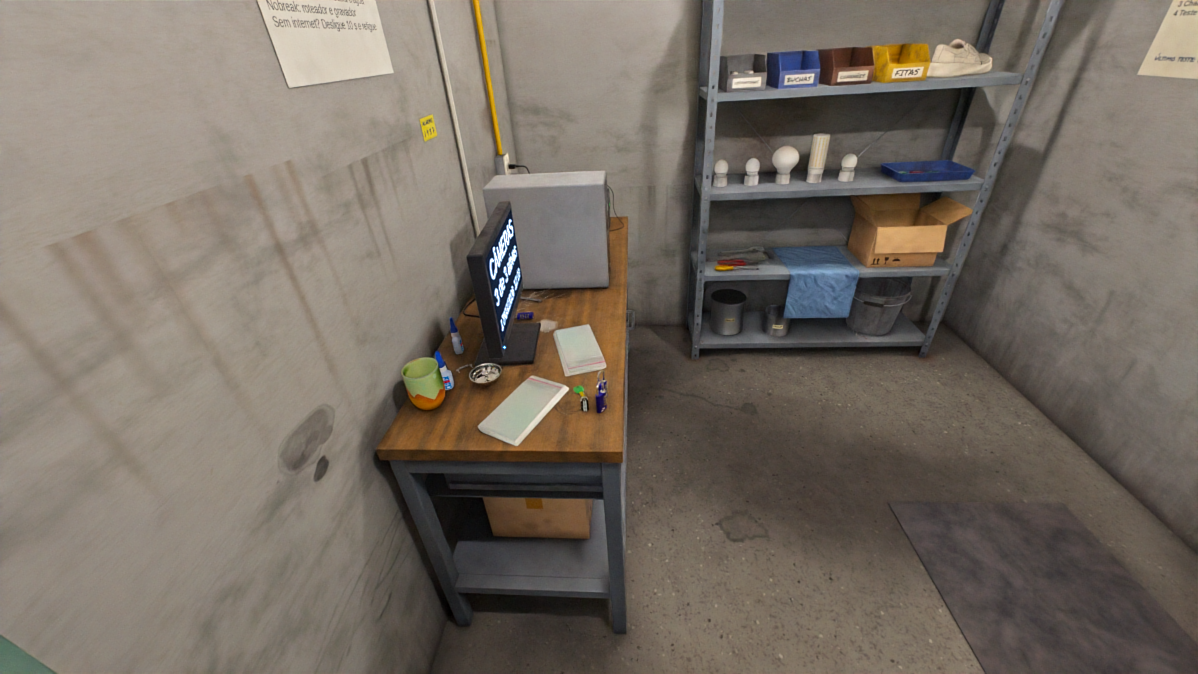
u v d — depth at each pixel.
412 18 1.275
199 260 0.642
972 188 1.961
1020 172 2.126
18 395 0.452
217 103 0.673
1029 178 2.078
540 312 1.480
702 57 2.065
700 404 2.212
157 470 0.581
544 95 2.212
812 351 2.517
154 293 0.581
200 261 0.643
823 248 2.448
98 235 0.521
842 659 1.290
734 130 2.234
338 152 0.947
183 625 0.611
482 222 1.835
